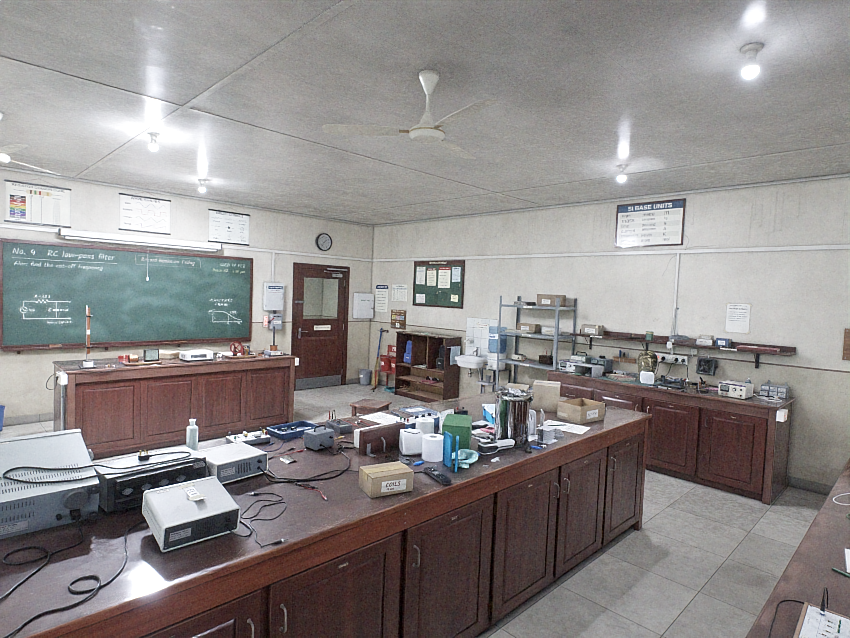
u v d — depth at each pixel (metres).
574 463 3.061
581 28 2.320
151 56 2.783
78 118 3.905
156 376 5.193
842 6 2.073
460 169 5.026
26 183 5.877
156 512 1.646
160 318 6.976
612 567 3.304
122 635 1.356
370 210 7.808
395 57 2.680
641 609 2.865
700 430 4.844
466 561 2.377
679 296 5.653
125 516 1.844
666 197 5.747
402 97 3.227
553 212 6.785
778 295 4.994
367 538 1.942
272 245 8.105
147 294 6.842
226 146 4.528
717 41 2.388
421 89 3.088
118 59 2.837
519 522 2.674
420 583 2.170
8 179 5.771
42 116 3.891
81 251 6.285
